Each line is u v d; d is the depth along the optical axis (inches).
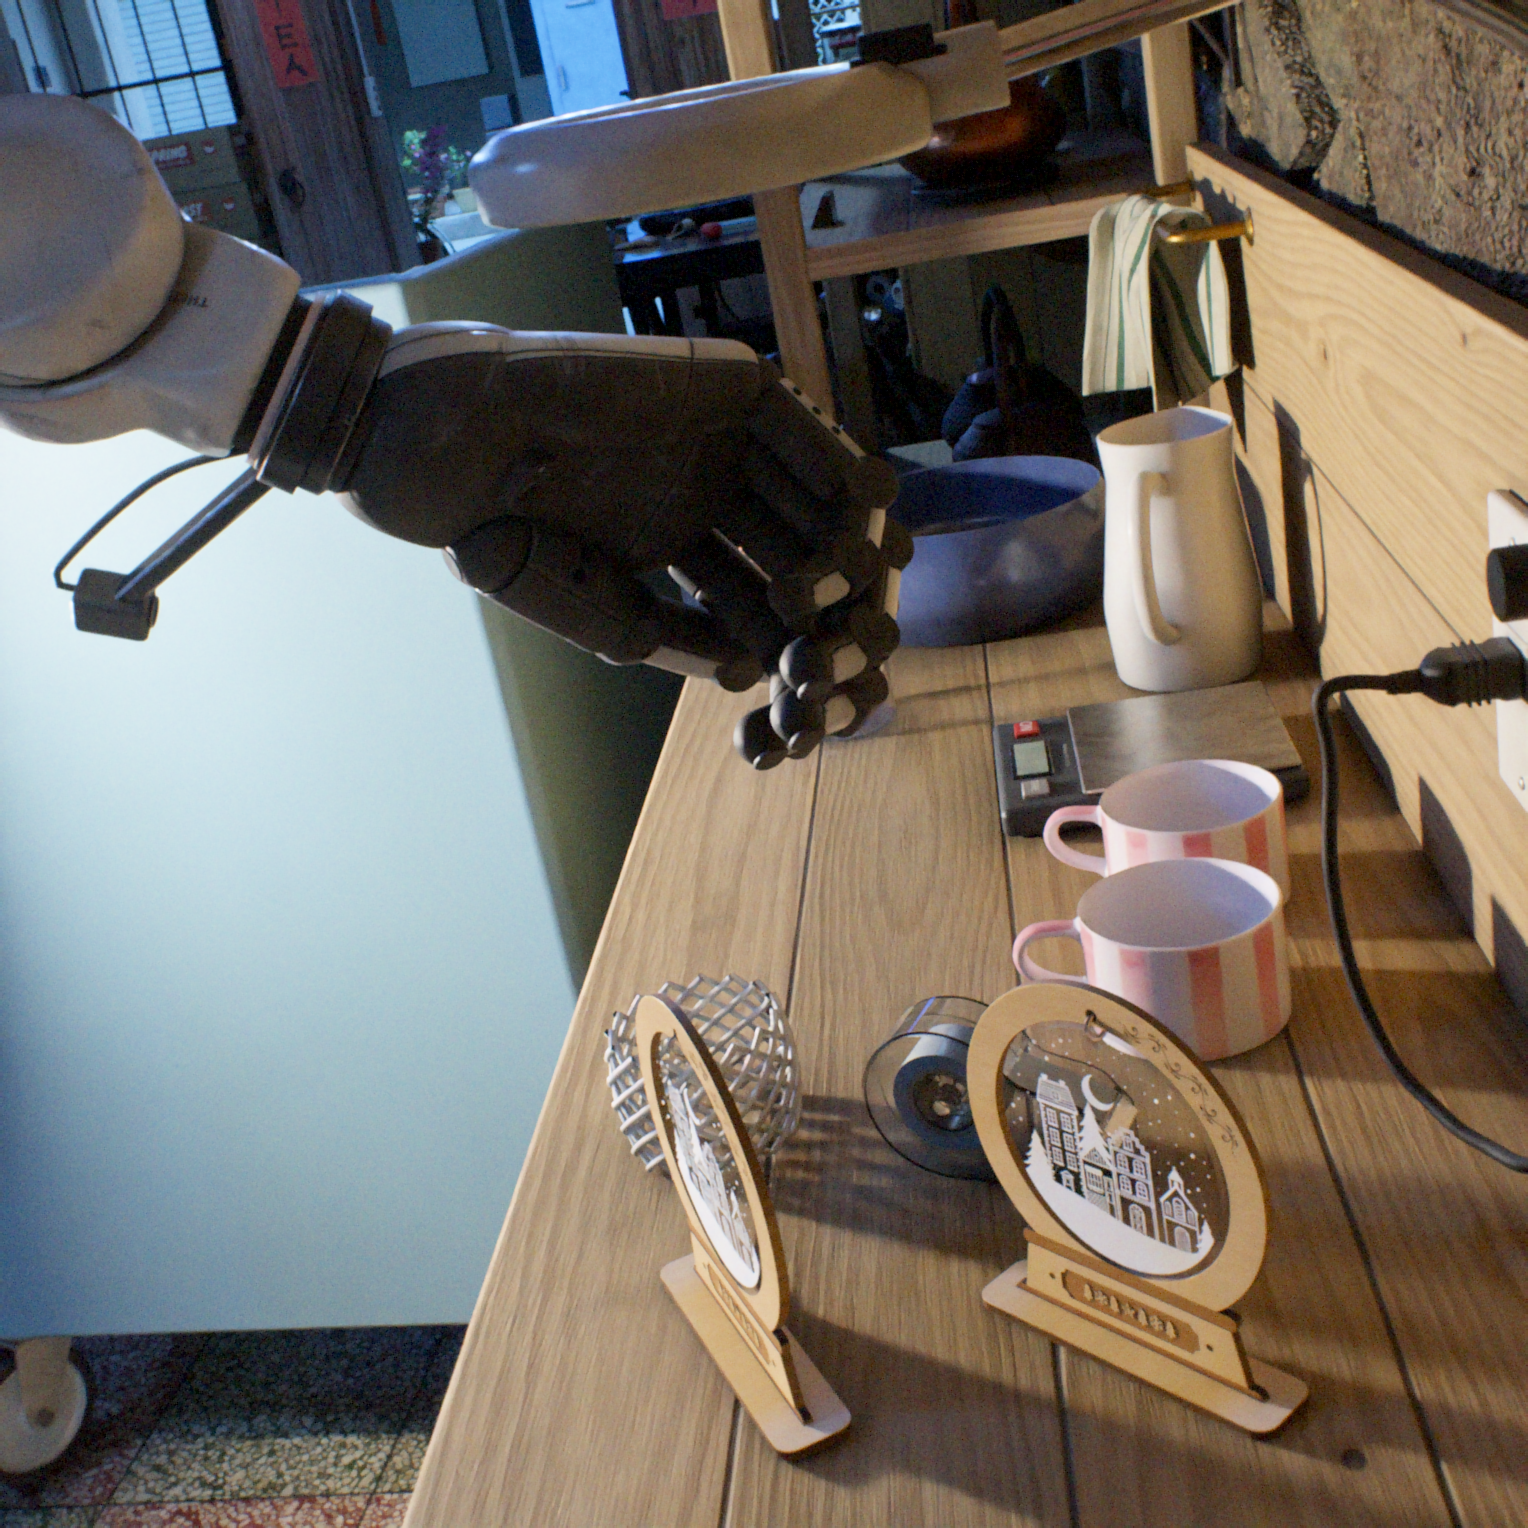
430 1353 84.16
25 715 65.18
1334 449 41.87
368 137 298.01
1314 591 47.27
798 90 18.26
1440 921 35.68
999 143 64.63
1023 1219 29.45
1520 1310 25.64
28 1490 80.36
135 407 22.79
